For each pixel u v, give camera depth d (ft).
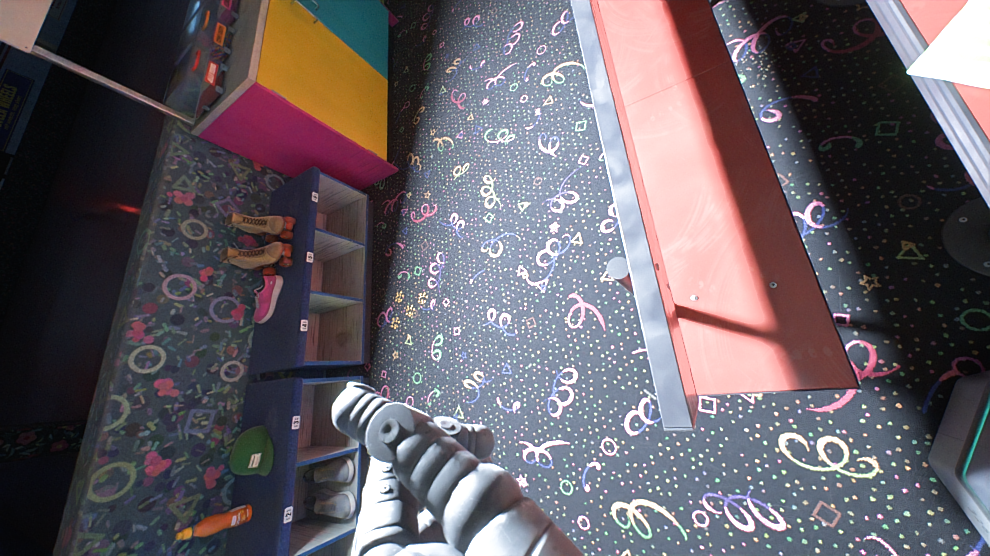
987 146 1.261
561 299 4.554
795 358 2.118
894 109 3.241
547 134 5.260
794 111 3.654
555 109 5.286
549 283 4.696
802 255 2.209
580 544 3.806
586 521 3.825
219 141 5.756
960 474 2.273
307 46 5.713
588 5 1.870
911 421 2.770
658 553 3.430
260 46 4.920
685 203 2.643
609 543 3.666
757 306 2.272
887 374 2.894
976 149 1.297
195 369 5.020
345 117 6.076
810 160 3.489
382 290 6.444
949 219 2.893
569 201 4.812
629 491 3.675
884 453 2.807
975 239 2.788
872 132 3.287
